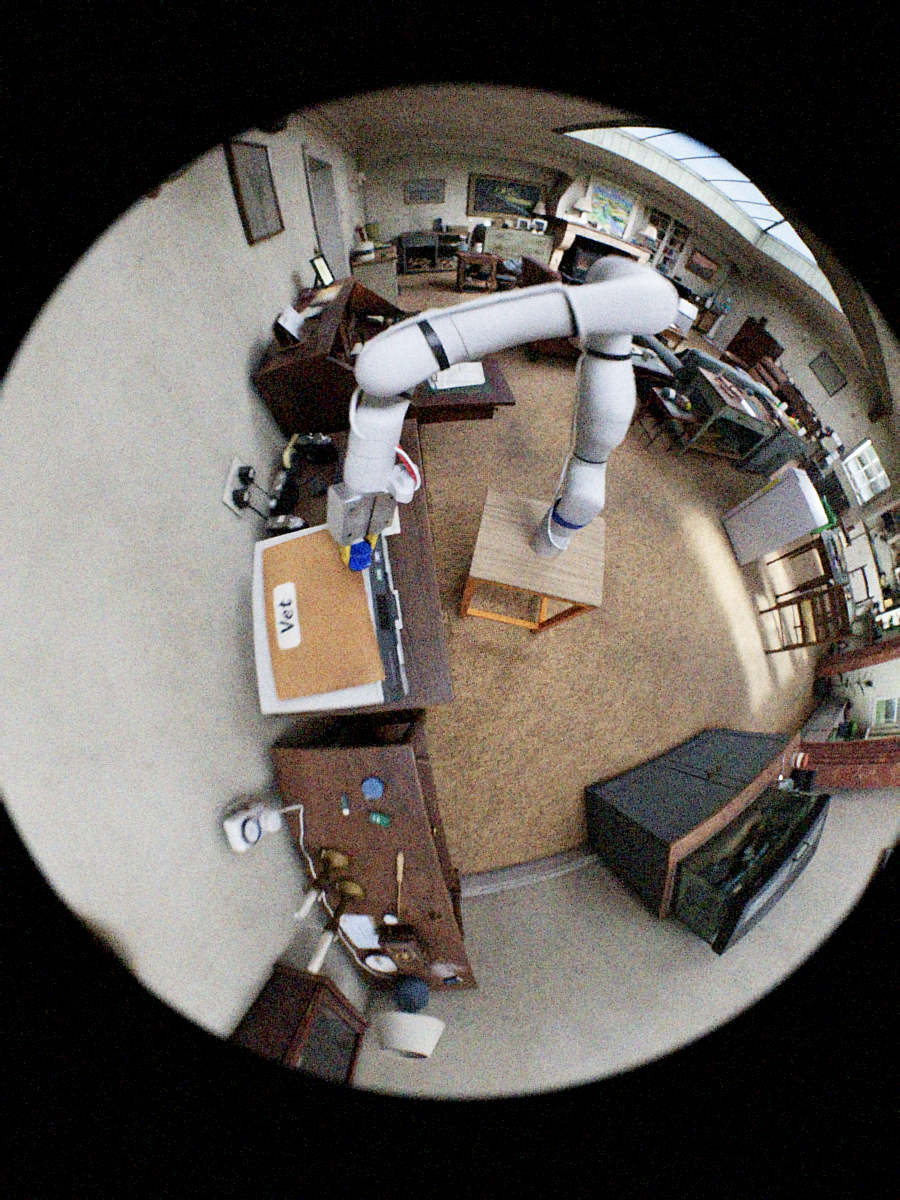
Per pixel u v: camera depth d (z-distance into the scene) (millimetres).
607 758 1301
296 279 677
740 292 1748
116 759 153
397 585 716
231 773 407
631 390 313
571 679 1412
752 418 1230
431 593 715
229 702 479
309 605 530
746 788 574
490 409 970
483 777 1265
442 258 2818
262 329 568
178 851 177
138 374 185
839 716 900
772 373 1708
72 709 103
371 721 1313
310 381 668
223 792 359
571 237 1894
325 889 446
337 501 384
